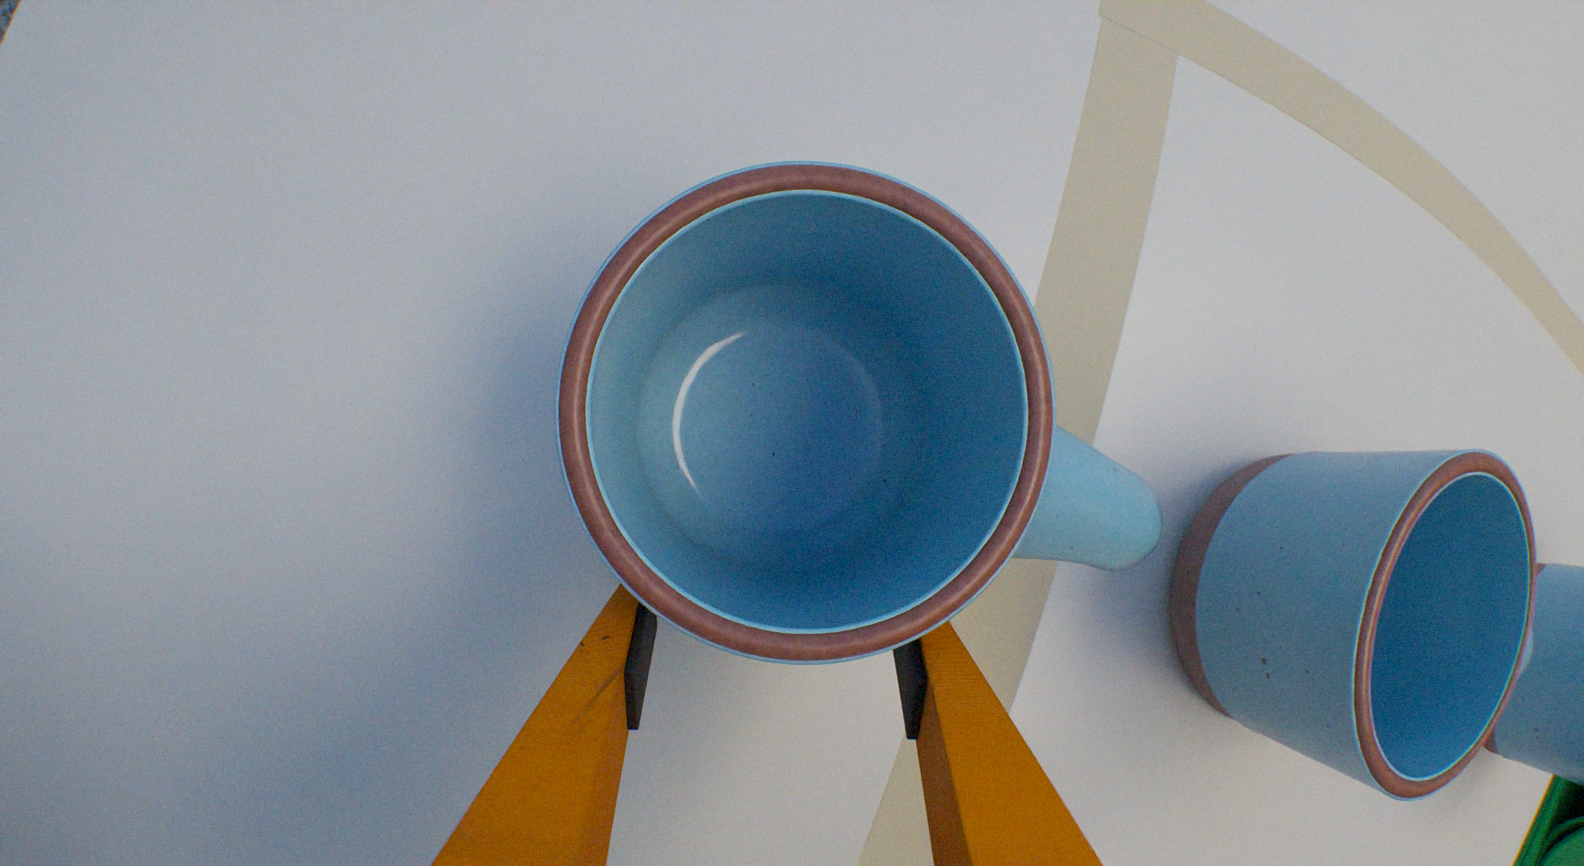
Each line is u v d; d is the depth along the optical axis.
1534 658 0.226
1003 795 0.129
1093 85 0.268
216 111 0.249
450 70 0.255
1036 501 0.158
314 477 0.251
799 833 0.259
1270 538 0.211
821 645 0.155
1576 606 0.208
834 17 0.263
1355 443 0.273
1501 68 0.288
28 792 0.235
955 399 0.206
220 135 0.249
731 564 0.236
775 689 0.259
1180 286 0.269
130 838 0.241
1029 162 0.266
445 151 0.255
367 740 0.250
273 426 0.250
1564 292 0.287
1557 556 0.284
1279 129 0.273
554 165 0.257
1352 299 0.274
